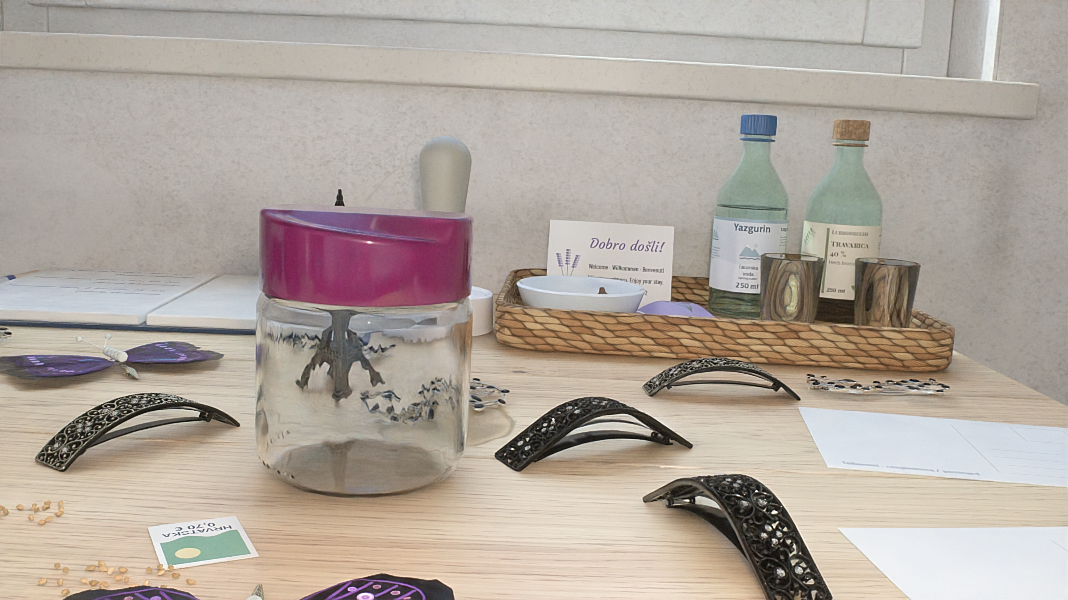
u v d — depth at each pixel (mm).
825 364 638
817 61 979
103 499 348
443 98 888
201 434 431
